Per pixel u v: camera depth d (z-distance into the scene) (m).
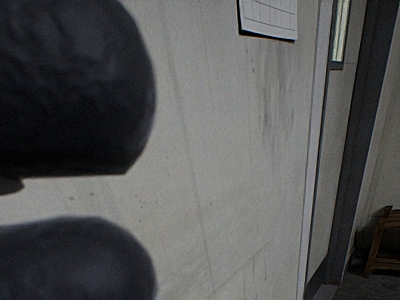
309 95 0.518
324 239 1.399
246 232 0.461
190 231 0.337
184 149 0.290
